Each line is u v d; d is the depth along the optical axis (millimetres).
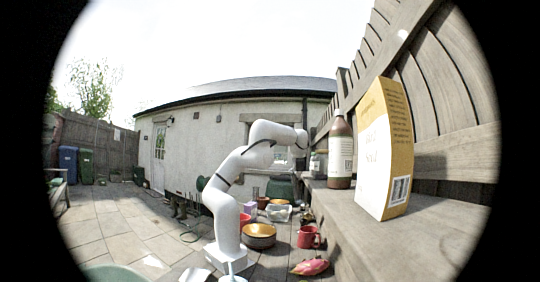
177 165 2735
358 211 152
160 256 612
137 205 1460
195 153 2695
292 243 538
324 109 2456
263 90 2384
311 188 382
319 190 340
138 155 3103
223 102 2754
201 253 346
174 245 1017
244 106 2671
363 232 88
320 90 2242
